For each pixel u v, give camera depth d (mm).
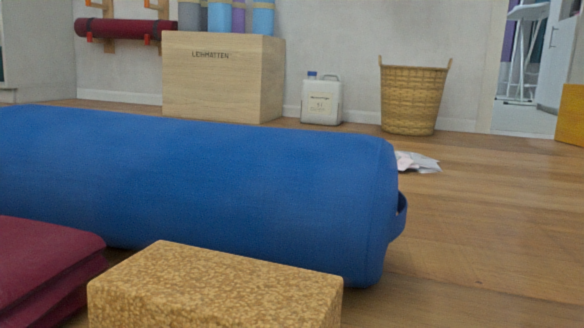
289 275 458
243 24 2229
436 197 1029
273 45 2104
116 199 580
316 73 2133
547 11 3980
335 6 2222
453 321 526
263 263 482
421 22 2126
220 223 547
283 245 532
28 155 615
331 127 2062
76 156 599
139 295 407
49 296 448
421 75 1853
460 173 1281
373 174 521
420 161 1297
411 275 636
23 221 542
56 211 609
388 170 533
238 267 470
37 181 607
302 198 520
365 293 579
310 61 2307
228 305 397
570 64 3001
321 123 2116
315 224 516
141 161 578
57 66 2552
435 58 2139
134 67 2596
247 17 2355
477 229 836
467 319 532
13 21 2247
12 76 2275
